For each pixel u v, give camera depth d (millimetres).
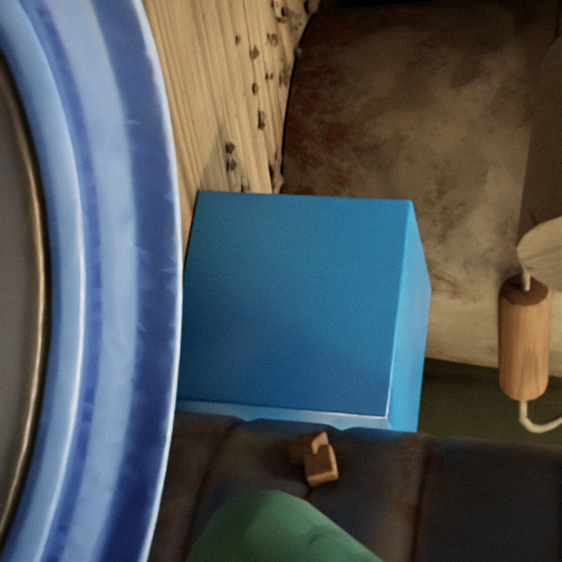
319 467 312
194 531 308
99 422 308
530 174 120
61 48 278
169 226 305
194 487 315
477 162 522
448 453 320
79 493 302
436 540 296
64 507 301
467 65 536
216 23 440
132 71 285
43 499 295
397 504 304
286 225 417
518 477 308
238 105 474
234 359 403
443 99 532
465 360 590
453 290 542
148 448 306
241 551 171
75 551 296
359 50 556
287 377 397
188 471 319
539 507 299
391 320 397
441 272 539
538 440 749
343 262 408
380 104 539
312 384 394
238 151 478
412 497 306
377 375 391
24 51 271
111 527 301
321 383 394
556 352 554
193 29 415
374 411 387
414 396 450
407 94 537
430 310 554
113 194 303
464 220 526
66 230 300
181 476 318
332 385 393
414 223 421
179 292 309
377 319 398
